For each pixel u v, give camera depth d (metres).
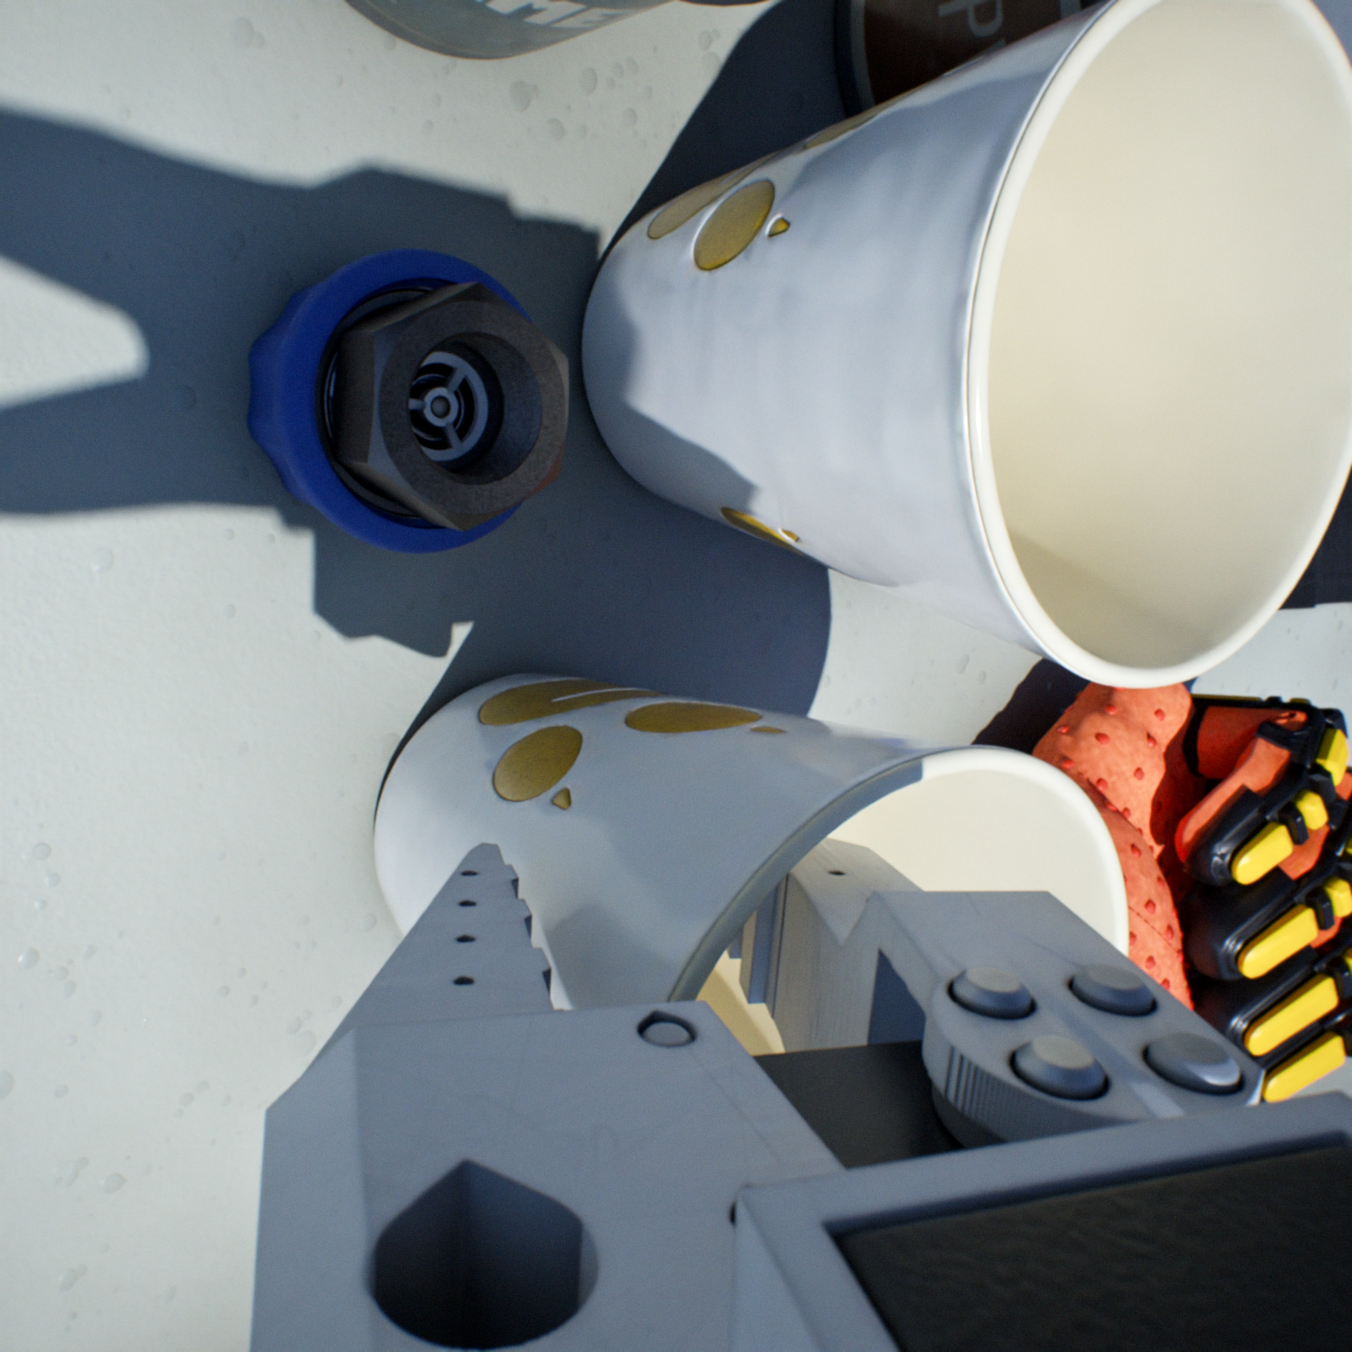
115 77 0.169
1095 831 0.155
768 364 0.161
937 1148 0.080
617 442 0.217
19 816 0.181
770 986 0.144
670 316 0.186
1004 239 0.123
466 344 0.170
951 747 0.137
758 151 0.234
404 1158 0.069
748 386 0.167
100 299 0.173
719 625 0.253
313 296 0.165
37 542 0.175
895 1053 0.092
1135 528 0.189
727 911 0.121
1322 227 0.169
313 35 0.183
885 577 0.166
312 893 0.212
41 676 0.179
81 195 0.169
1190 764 0.304
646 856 0.138
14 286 0.167
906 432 0.138
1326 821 0.289
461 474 0.171
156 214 0.175
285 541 0.196
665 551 0.241
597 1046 0.082
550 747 0.176
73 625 0.180
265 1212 0.071
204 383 0.184
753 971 0.144
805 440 0.158
